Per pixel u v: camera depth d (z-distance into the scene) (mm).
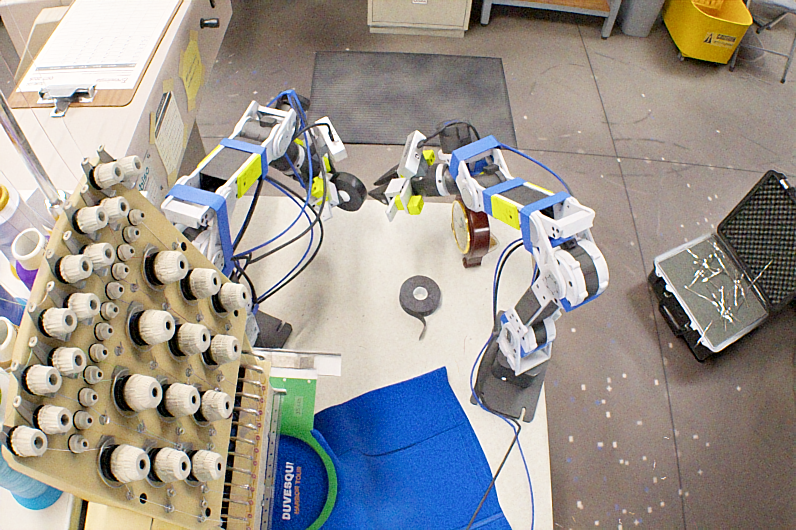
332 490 753
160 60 823
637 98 2700
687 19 2679
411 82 2662
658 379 1918
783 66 2991
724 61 2791
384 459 986
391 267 1257
